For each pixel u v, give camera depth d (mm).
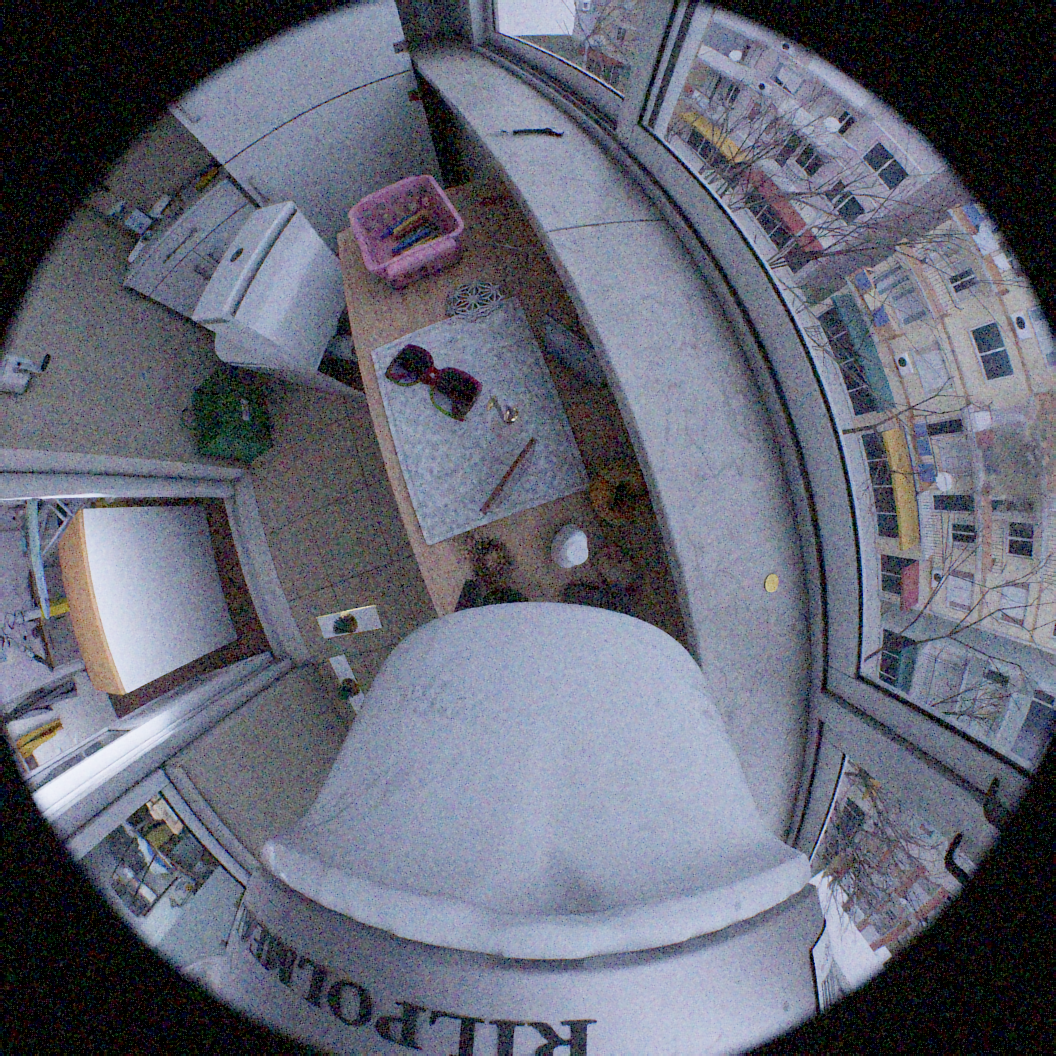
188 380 841
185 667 1323
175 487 856
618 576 446
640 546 459
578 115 240
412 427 441
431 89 449
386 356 432
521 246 421
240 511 1244
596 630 53
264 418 1182
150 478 722
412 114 417
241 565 1265
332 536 1259
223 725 723
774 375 281
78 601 492
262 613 1283
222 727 707
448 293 427
